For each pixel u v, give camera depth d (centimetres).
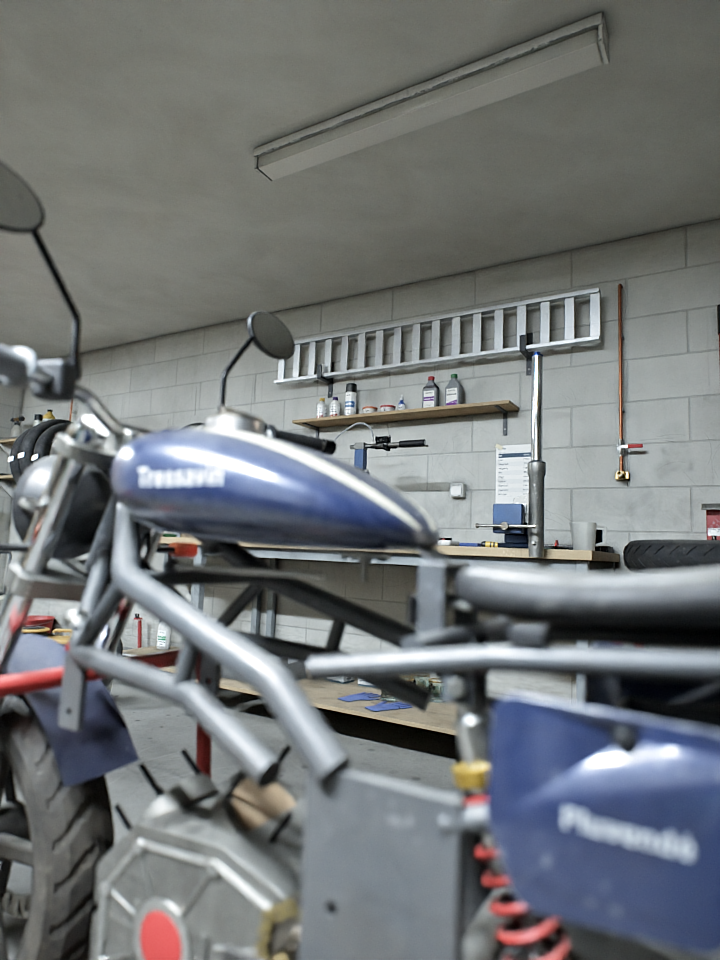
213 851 68.4
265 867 66.6
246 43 188.8
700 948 37.4
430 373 338.3
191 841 70.2
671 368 276.0
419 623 63.4
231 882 66.2
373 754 263.3
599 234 290.5
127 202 279.8
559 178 249.1
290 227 295.7
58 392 77.3
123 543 79.1
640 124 216.6
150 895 72.1
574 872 41.5
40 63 200.1
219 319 419.4
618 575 51.3
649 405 278.9
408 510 70.4
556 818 42.4
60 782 92.7
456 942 45.0
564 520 292.2
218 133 230.5
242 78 203.0
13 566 89.6
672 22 175.4
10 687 83.1
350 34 183.9
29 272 357.7
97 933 76.1
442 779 237.2
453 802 46.4
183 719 304.2
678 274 279.2
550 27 178.7
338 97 209.7
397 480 341.0
